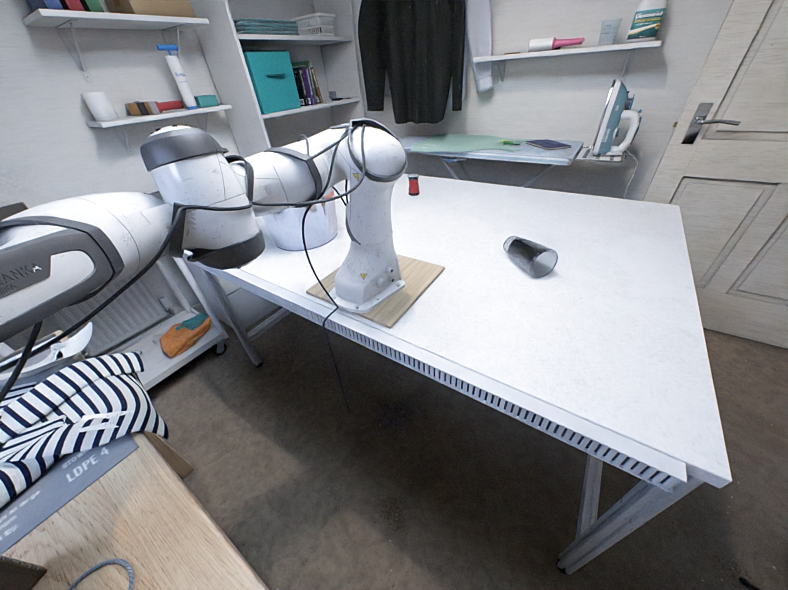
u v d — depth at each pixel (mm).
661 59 1299
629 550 926
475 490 1085
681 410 495
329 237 1071
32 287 246
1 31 1092
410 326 701
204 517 435
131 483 479
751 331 1505
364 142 550
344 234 1123
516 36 1527
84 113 1317
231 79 1573
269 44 1781
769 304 1409
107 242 322
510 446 1199
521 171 1860
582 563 796
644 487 551
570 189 1762
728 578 863
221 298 1322
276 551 985
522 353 614
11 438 543
